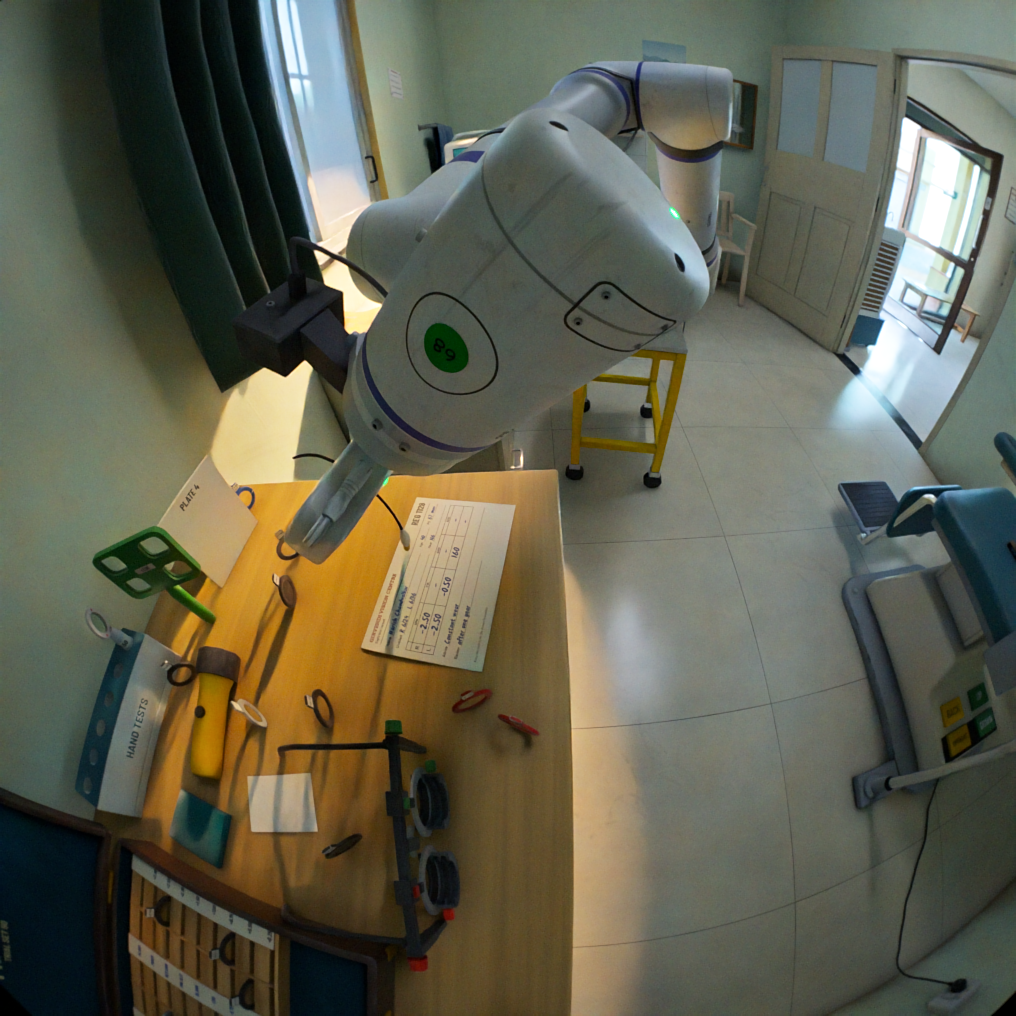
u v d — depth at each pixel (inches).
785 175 72.13
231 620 15.27
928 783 21.57
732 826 27.23
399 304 5.85
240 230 15.08
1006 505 22.43
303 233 20.15
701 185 22.54
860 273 65.98
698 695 37.33
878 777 24.51
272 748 11.54
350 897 8.05
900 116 32.99
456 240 4.53
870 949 11.27
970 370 39.90
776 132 66.32
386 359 6.50
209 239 13.27
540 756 11.38
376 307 41.74
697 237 29.60
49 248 7.58
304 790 10.52
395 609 15.39
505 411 6.60
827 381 74.65
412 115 55.39
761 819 26.94
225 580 16.69
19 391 7.85
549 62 70.02
